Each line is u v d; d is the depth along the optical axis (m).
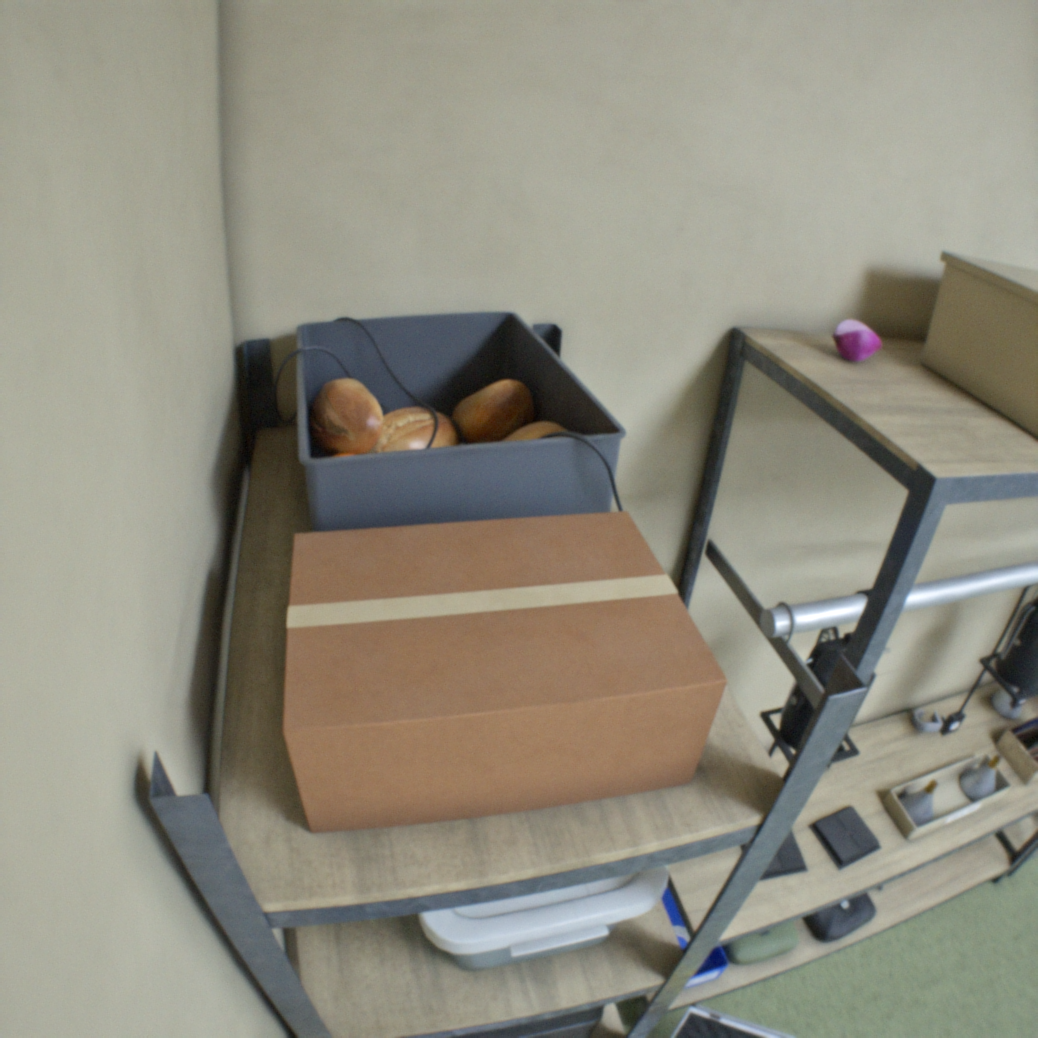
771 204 1.001
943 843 1.576
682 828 0.510
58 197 0.286
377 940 0.757
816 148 0.954
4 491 0.243
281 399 1.018
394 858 0.480
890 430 0.808
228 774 0.527
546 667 0.482
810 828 1.646
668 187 0.957
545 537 0.610
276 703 0.595
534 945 0.628
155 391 0.505
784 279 1.084
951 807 1.668
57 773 0.263
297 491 0.883
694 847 0.518
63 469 0.312
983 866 2.003
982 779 1.664
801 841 1.617
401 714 0.441
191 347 0.645
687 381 1.159
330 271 0.927
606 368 1.113
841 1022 1.707
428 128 0.841
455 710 0.446
